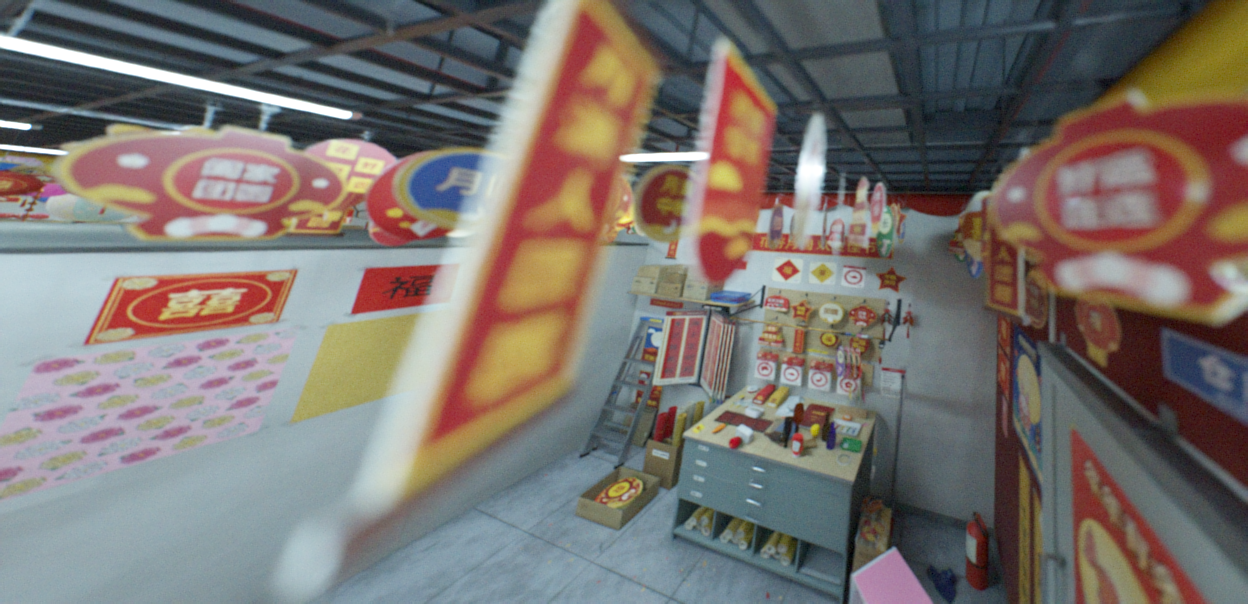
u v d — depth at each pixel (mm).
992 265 794
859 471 1872
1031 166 423
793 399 2428
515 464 2269
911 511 2179
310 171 757
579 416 2671
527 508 2075
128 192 544
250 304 1360
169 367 1221
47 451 1057
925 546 1956
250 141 665
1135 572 607
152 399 1197
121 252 1141
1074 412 894
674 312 2767
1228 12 439
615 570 1729
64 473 1079
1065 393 932
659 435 2408
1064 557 911
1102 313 861
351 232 2543
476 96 1046
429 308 1846
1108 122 333
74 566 1099
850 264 2628
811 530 1699
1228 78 463
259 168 681
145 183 558
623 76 243
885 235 1442
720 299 2664
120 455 1153
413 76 920
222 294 1306
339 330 1568
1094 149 344
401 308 1747
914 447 2251
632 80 256
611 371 2921
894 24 1661
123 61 860
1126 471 633
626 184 1114
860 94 1742
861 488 1958
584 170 215
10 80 1121
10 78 1114
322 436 1538
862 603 1251
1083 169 353
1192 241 256
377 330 1675
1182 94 541
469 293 149
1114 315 804
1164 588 534
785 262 2786
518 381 186
